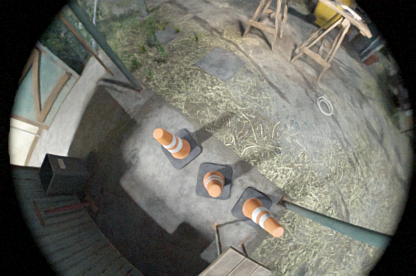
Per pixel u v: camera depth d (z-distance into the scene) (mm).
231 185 974
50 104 1002
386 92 1255
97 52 1334
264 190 961
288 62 1255
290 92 1159
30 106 728
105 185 969
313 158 1013
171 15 1515
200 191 946
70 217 690
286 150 1033
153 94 1154
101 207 923
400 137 1046
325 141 1046
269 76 1199
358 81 1251
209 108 1118
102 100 1164
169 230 897
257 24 1058
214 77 1192
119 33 1474
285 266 802
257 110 1112
